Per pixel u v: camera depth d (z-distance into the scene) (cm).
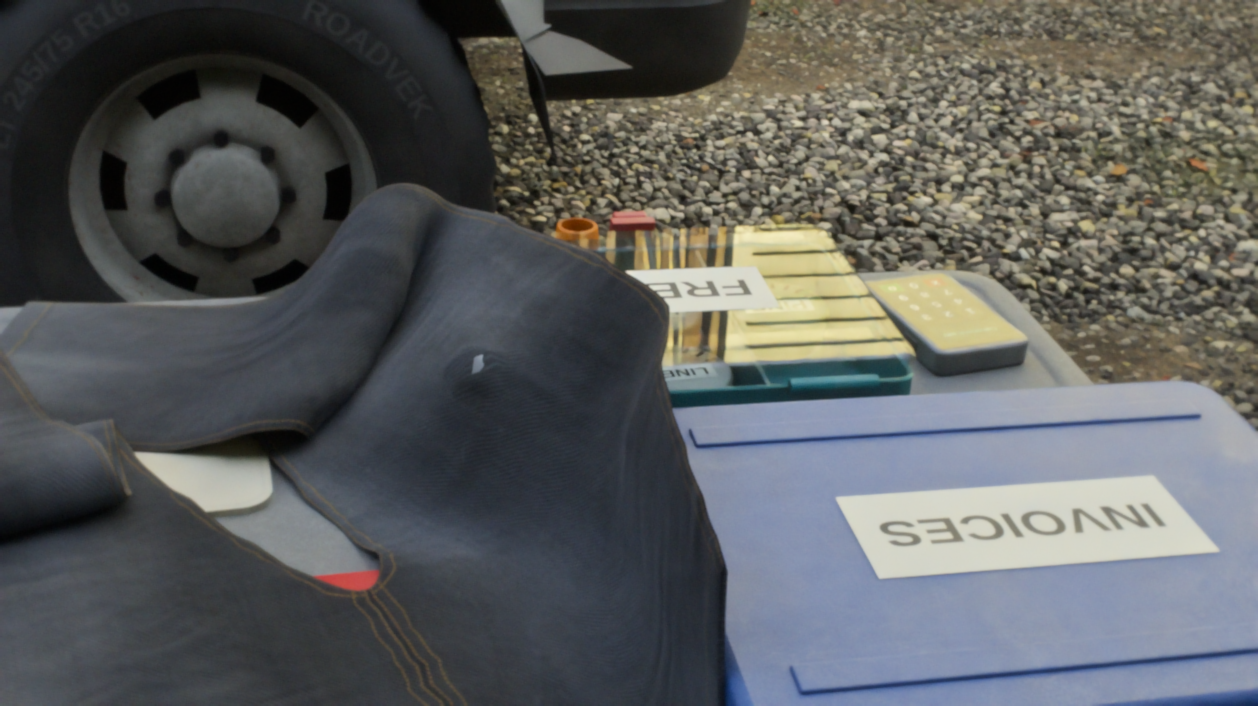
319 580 73.6
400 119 208.8
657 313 78.9
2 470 74.9
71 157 205.8
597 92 226.6
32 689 65.7
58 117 201.1
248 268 219.8
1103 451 72.1
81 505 76.0
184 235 214.3
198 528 77.4
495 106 367.9
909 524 66.0
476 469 80.6
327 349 86.8
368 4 202.1
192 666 67.6
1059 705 56.0
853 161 344.3
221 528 77.6
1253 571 63.9
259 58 204.1
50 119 200.8
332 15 200.7
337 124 215.4
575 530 77.9
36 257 208.7
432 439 81.5
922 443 72.1
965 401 75.9
